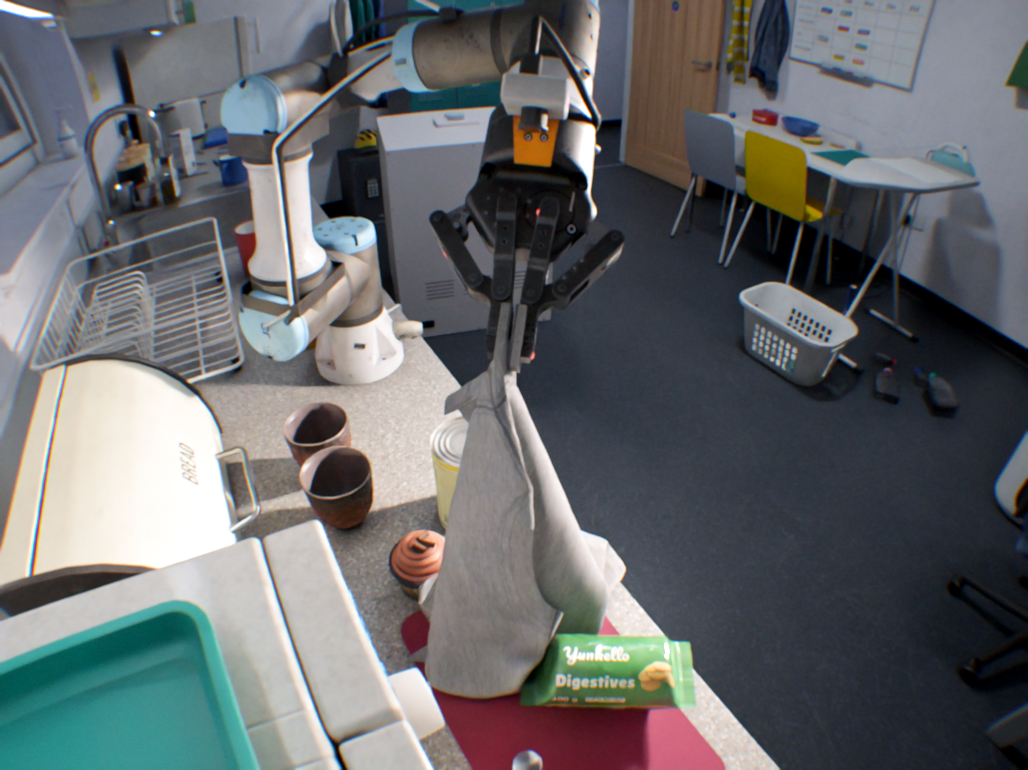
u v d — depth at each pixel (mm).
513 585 436
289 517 617
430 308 2523
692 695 429
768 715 1250
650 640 440
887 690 1258
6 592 323
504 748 422
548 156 346
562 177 369
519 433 386
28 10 389
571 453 2024
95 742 170
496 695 445
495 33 396
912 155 2732
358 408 769
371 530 607
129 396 553
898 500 1803
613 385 2332
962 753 1103
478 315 2607
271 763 176
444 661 450
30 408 674
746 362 2468
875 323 2776
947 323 2818
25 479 413
